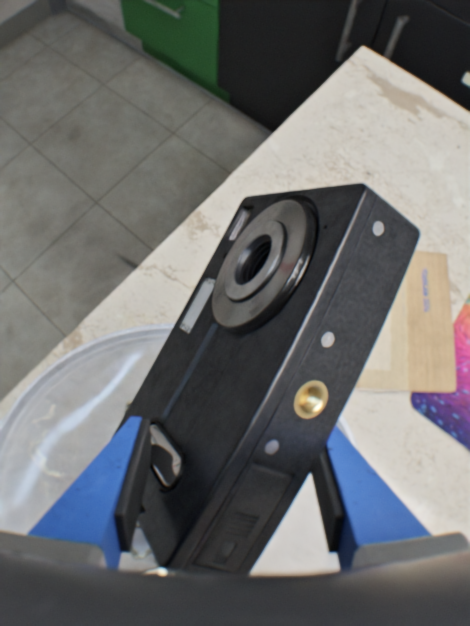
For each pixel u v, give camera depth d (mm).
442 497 348
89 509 72
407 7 776
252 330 103
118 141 1467
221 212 496
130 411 130
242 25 1120
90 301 1208
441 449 371
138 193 1373
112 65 1637
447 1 710
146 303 446
